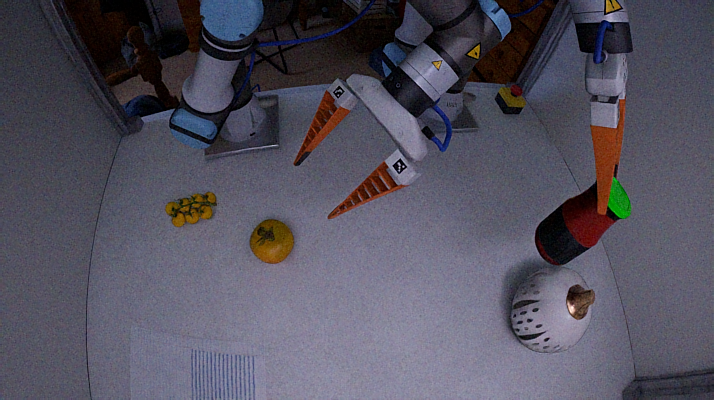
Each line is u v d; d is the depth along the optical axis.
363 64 1.926
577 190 0.629
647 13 0.270
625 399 0.329
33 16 0.192
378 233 0.532
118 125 0.574
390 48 0.506
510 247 0.534
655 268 0.372
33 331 0.209
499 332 0.446
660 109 0.326
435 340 0.439
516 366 0.412
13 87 0.195
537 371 0.404
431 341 0.437
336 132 0.647
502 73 1.391
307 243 0.512
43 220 0.298
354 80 0.331
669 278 0.327
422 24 0.440
